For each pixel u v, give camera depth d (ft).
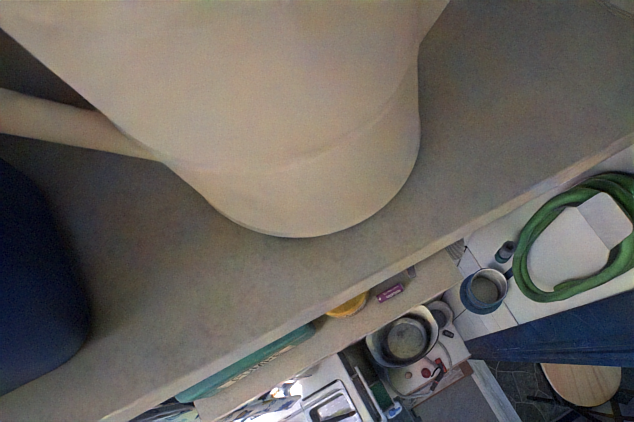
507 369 6.225
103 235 0.453
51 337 0.357
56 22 0.166
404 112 0.354
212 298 0.436
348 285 0.444
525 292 1.883
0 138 0.483
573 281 1.548
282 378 1.268
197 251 0.450
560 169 0.491
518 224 1.861
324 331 1.312
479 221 0.491
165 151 0.284
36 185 0.445
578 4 0.564
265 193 0.334
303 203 0.362
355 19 0.218
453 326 5.578
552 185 0.530
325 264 0.450
